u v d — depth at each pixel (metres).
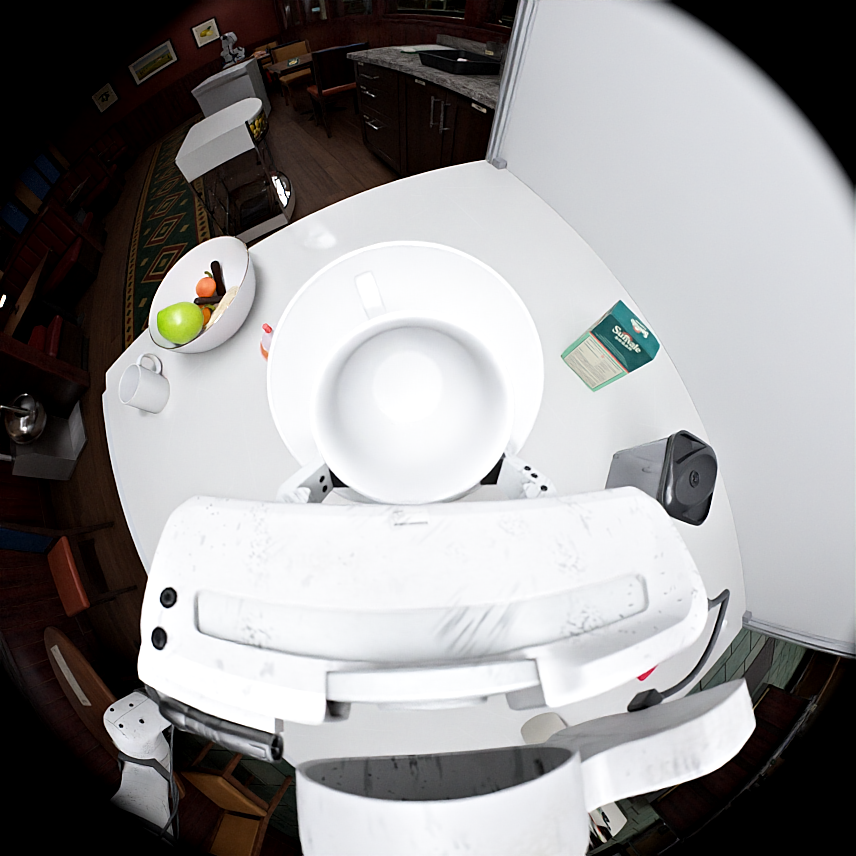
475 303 0.150
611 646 0.054
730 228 0.231
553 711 0.396
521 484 0.130
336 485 0.139
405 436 0.164
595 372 0.456
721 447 0.468
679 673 0.400
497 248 0.550
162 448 0.459
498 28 0.483
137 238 1.469
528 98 0.363
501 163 0.583
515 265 0.544
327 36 1.094
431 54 0.566
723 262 0.284
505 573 0.082
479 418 0.142
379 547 0.088
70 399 1.143
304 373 0.153
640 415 0.502
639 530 0.091
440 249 0.131
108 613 0.978
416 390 0.162
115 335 1.311
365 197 0.568
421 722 0.391
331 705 0.068
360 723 0.385
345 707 0.068
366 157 1.585
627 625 0.063
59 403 1.052
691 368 0.480
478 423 0.142
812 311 0.149
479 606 0.076
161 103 1.316
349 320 0.149
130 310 1.339
